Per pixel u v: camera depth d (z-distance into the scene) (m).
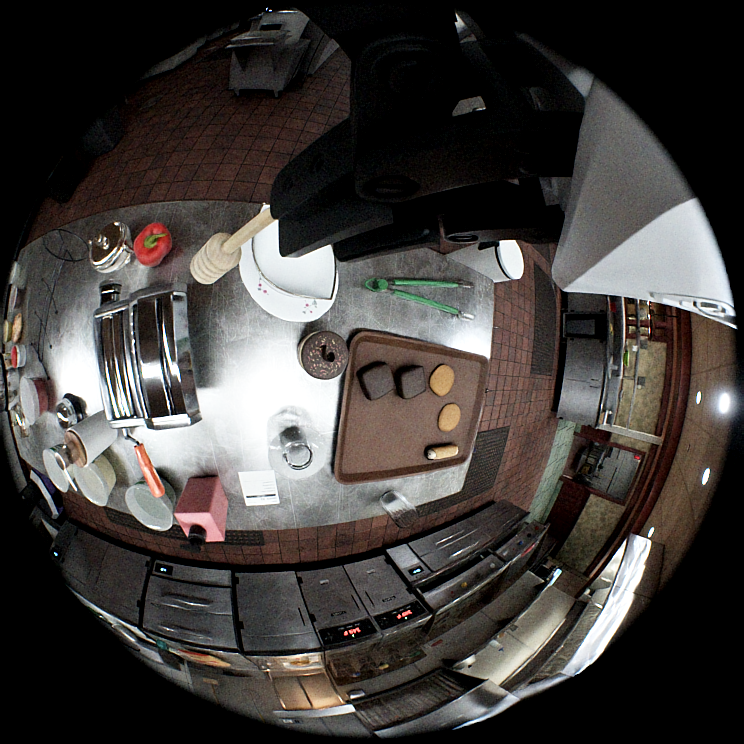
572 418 2.511
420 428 0.582
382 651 0.746
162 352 0.234
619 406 2.974
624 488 3.907
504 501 2.320
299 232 0.055
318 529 1.487
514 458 2.561
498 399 2.164
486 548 1.599
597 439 3.389
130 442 0.294
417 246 0.061
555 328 2.722
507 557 1.401
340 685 0.423
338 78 0.981
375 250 0.069
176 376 0.236
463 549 1.546
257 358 0.407
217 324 0.367
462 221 0.051
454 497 2.089
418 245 0.060
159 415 0.226
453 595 1.086
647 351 2.305
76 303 0.192
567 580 2.150
